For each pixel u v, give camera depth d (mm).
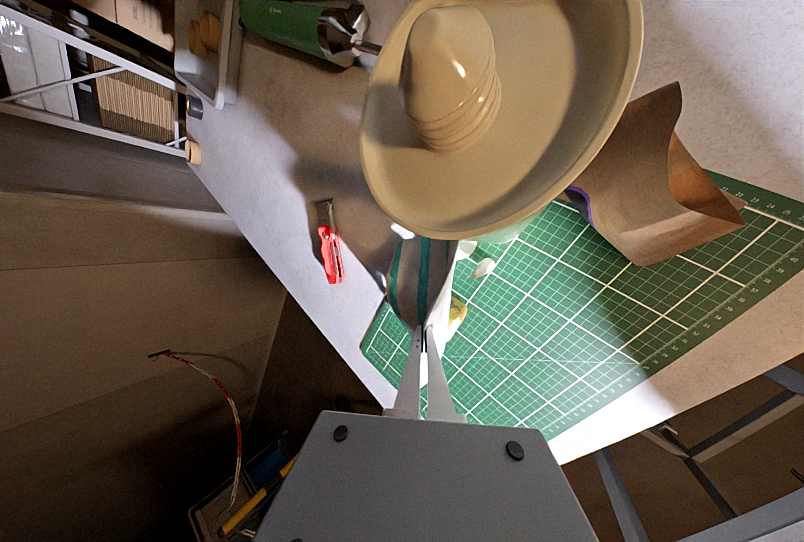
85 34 2158
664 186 114
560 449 227
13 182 672
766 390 535
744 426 455
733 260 140
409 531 52
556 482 60
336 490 61
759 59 120
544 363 222
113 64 1002
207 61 550
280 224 478
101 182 888
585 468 827
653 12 142
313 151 375
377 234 324
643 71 151
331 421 84
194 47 559
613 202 146
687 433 642
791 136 118
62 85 903
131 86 1084
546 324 215
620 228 148
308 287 456
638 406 184
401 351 333
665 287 162
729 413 583
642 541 284
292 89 380
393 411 105
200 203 1142
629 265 173
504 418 256
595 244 183
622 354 184
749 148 129
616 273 178
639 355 177
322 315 444
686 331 159
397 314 263
